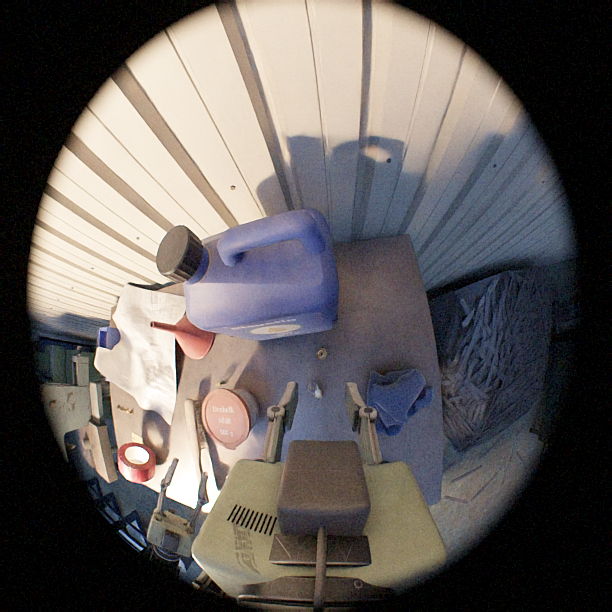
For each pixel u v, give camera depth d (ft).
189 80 0.343
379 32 0.278
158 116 0.439
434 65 0.319
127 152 0.467
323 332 1.308
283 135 0.688
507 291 2.135
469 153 0.663
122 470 0.873
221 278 0.576
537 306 2.069
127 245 1.007
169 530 0.562
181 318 1.306
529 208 0.995
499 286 2.251
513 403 2.285
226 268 0.580
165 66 0.261
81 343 4.660
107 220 0.725
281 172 0.880
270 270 0.581
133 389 1.413
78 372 1.524
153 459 1.180
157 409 1.355
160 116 0.445
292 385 0.695
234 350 1.374
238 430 0.989
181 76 0.318
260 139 0.647
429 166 0.852
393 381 1.068
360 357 1.235
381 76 0.427
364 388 1.186
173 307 1.488
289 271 0.581
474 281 3.657
